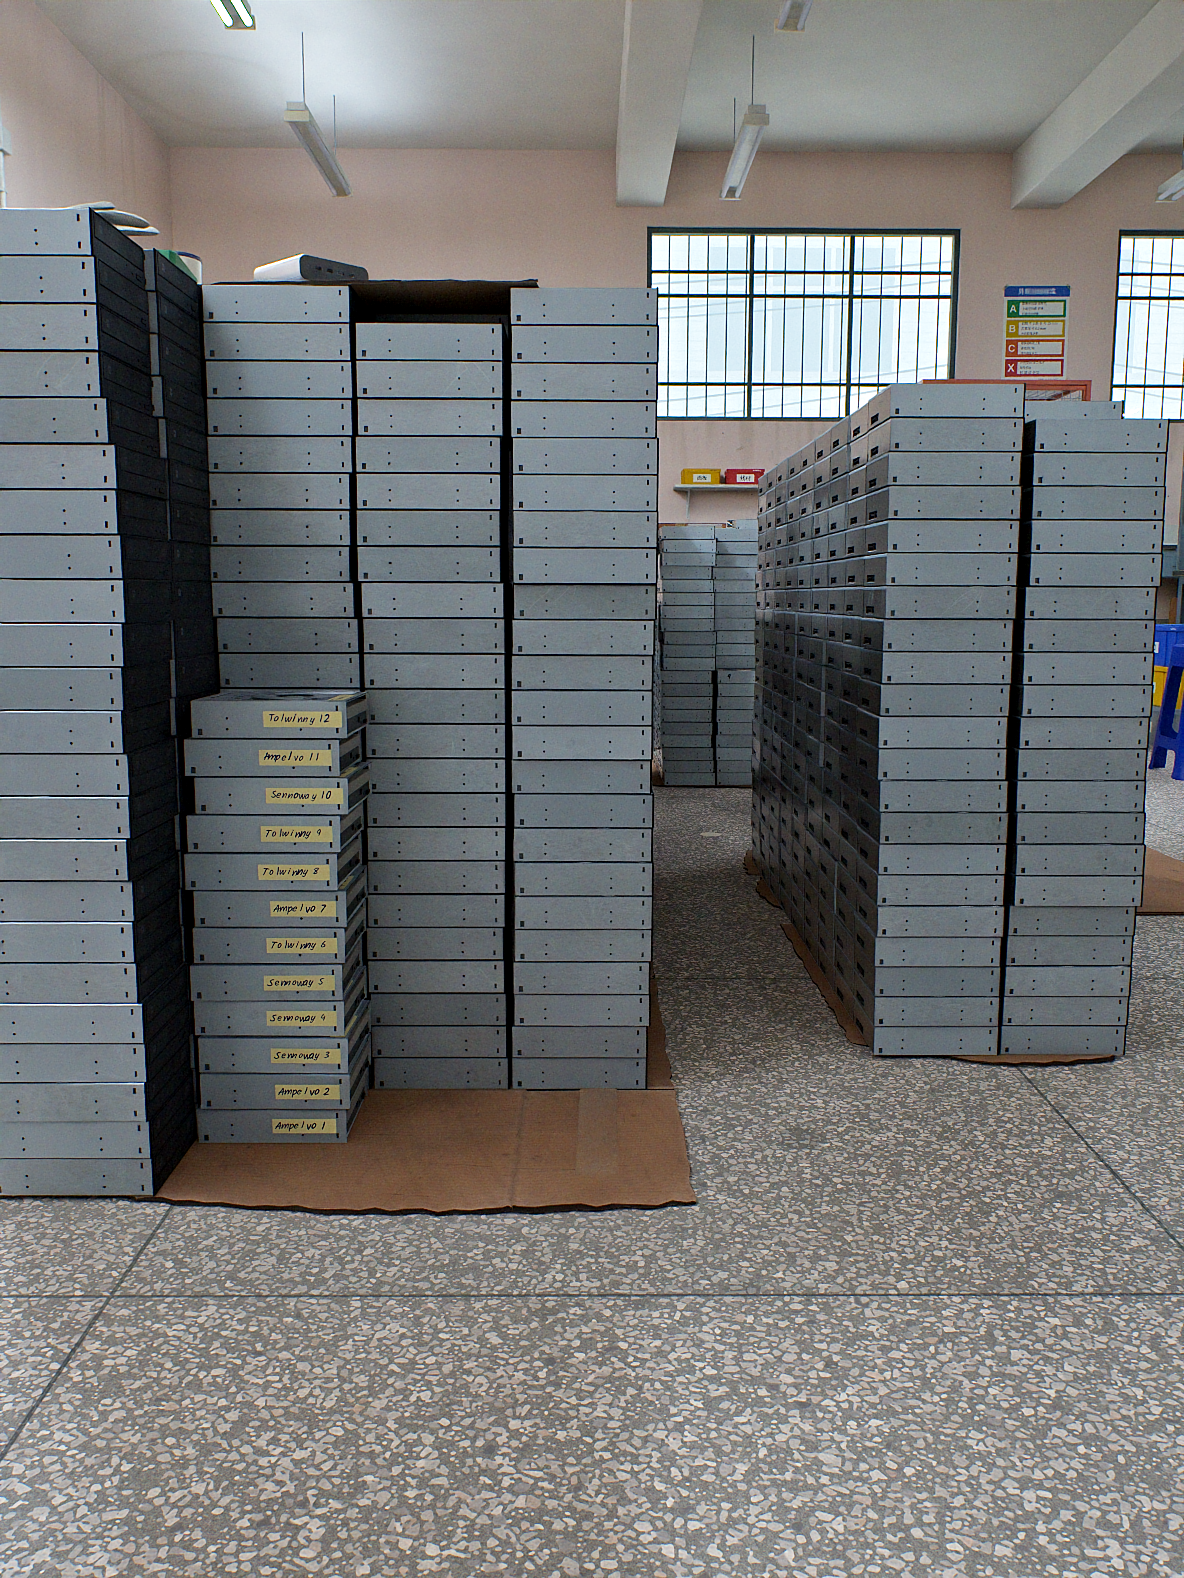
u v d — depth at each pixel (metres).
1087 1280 1.220
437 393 1.534
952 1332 1.133
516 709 1.587
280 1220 1.332
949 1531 0.891
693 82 7.242
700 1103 1.644
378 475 1.551
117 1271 1.230
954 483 1.683
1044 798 1.744
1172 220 8.437
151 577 1.346
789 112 7.685
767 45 6.754
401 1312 1.162
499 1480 0.941
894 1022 1.788
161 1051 1.385
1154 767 4.943
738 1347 1.109
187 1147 1.478
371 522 1.559
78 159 6.840
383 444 1.545
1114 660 1.716
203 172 8.340
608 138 8.130
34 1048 1.337
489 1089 1.670
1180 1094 1.679
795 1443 0.983
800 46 6.765
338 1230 1.311
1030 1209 1.361
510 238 8.414
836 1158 1.484
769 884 2.833
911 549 1.697
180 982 1.448
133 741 1.313
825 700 2.166
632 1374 1.070
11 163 6.045
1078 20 6.450
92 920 1.315
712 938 2.440
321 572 1.572
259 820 1.448
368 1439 0.986
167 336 1.401
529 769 1.605
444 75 7.156
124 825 1.299
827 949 2.136
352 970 1.566
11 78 6.043
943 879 1.758
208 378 1.535
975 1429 1.001
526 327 1.526
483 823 1.615
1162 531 1.695
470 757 1.624
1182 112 7.664
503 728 1.599
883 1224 1.328
